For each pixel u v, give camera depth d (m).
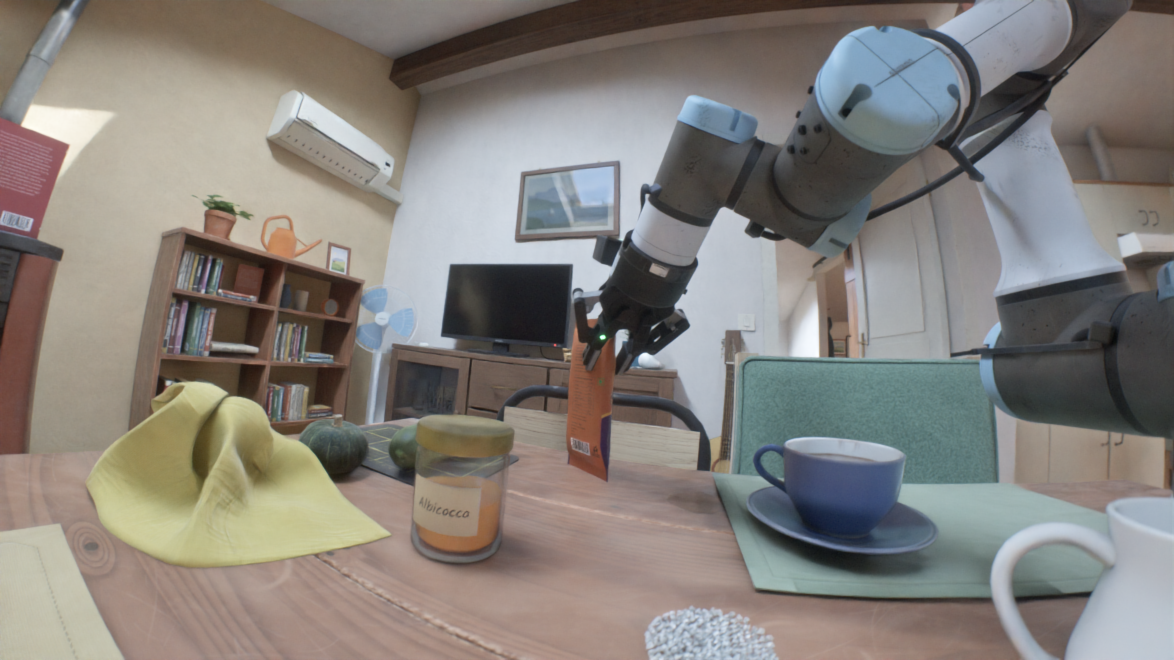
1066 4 0.092
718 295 1.671
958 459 0.348
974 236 1.179
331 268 2.003
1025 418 0.164
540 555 0.229
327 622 0.136
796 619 0.145
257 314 1.622
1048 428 1.023
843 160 0.151
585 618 0.162
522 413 0.649
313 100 1.808
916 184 1.435
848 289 2.570
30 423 0.524
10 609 0.068
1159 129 0.979
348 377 1.929
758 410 0.501
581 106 2.227
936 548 0.176
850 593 0.154
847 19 1.592
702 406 1.591
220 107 1.490
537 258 2.122
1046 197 0.147
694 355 1.659
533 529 0.269
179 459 0.204
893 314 1.676
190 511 0.191
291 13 1.769
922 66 0.110
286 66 1.795
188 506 0.195
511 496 0.335
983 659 0.082
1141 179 1.128
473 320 1.964
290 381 1.730
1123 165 1.208
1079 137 1.361
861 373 0.454
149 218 1.244
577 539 0.255
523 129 2.374
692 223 0.288
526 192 2.238
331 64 2.078
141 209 1.212
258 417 0.264
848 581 0.166
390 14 1.972
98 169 1.045
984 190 0.192
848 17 1.581
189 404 0.214
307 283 1.991
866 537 0.204
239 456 0.233
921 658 0.096
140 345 1.177
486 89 2.607
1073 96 1.221
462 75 2.673
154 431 0.201
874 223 1.887
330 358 1.873
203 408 0.221
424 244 2.505
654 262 0.309
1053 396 0.134
